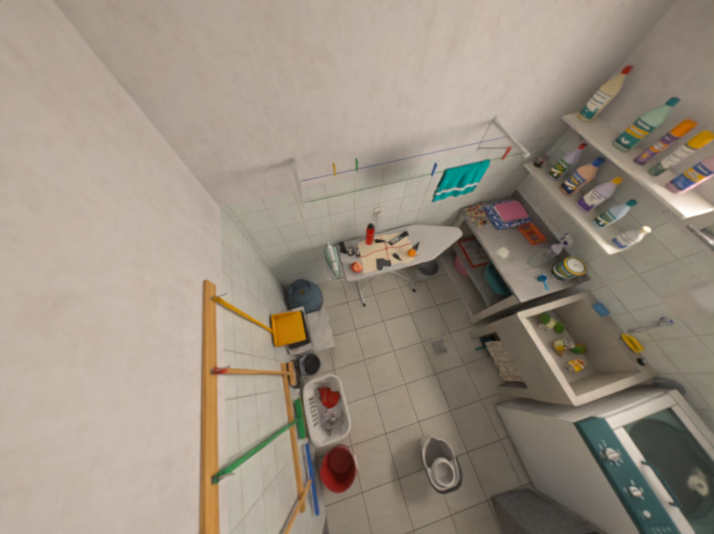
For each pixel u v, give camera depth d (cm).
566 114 147.1
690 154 105.7
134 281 62.7
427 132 129.4
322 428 206.0
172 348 69.8
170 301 74.2
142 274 66.0
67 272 47.2
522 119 140.5
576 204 154.3
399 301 261.2
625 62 124.8
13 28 49.2
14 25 49.6
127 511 46.5
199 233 103.5
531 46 104.5
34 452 36.0
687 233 119.2
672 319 132.8
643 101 122.2
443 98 114.4
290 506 122.1
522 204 205.7
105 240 57.4
